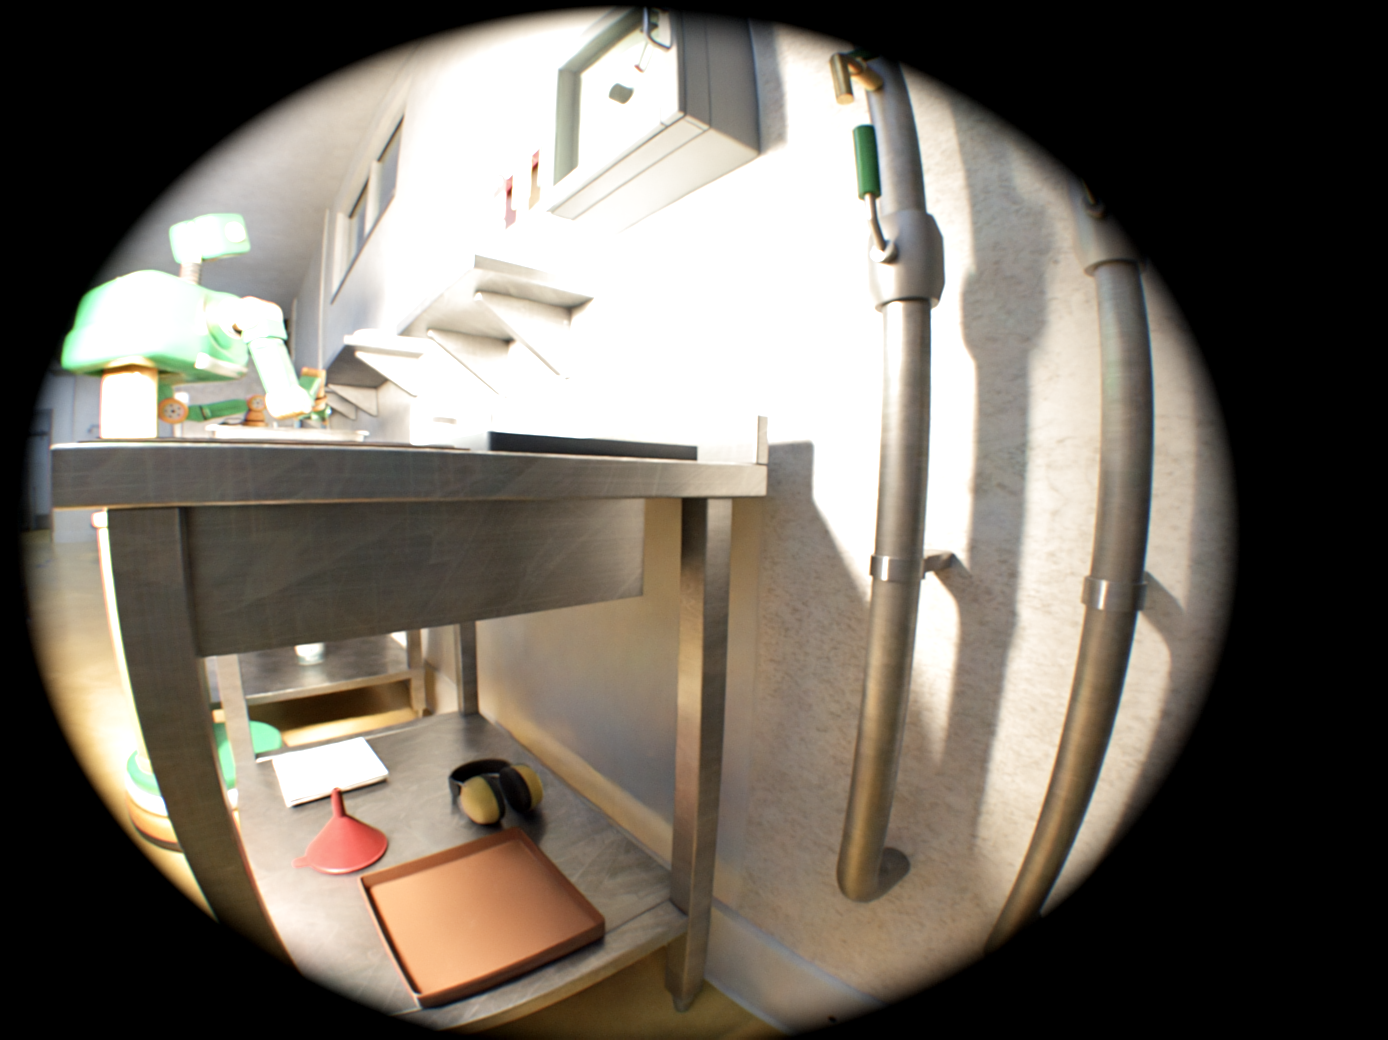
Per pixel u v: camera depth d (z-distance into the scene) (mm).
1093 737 297
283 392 1048
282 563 361
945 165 421
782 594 612
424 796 858
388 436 2036
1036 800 401
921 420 386
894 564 400
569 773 1049
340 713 1673
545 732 1119
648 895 638
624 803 899
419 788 882
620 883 662
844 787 556
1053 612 395
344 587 389
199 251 993
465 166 1321
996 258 404
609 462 432
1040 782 400
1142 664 342
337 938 525
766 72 555
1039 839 319
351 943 521
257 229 3584
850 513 538
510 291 836
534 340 892
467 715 1194
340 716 1650
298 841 707
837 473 547
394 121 2158
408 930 553
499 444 410
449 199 1419
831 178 515
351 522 388
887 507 403
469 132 1299
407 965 496
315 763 906
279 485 292
